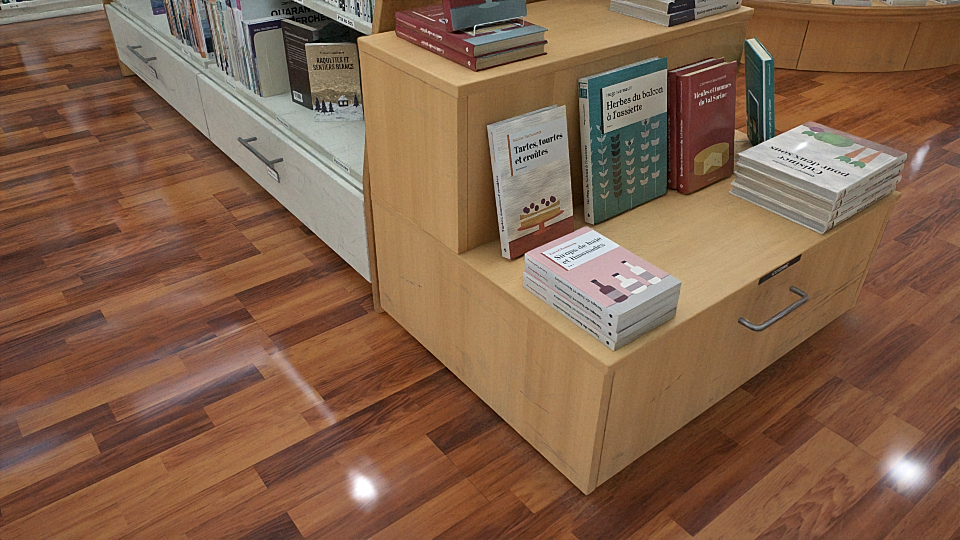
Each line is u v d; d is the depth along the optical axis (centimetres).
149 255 183.3
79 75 291.5
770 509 121.5
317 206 171.6
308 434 134.0
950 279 178.9
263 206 204.9
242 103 195.2
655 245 129.5
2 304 165.6
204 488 123.6
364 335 158.0
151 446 131.2
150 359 150.7
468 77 111.1
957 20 300.0
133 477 125.4
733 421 138.1
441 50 118.2
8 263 179.5
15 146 235.5
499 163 116.9
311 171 166.9
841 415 139.8
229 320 161.8
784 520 119.7
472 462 129.0
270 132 179.5
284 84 192.5
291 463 128.3
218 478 125.4
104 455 129.3
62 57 309.5
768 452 131.8
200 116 224.1
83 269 177.7
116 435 133.3
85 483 124.2
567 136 124.5
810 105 274.6
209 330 158.8
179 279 174.7
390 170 135.2
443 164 119.4
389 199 139.8
